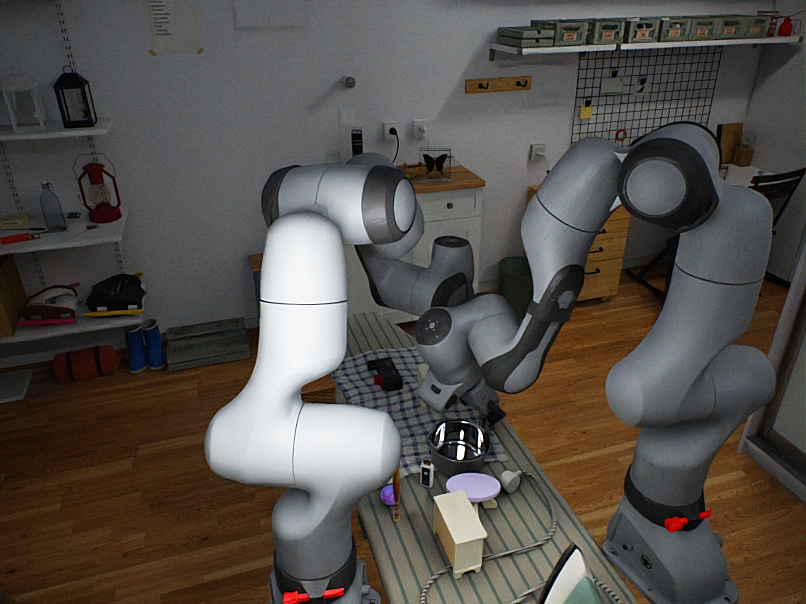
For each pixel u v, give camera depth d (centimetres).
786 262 372.2
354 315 177.6
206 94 282.6
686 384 83.6
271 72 287.1
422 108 317.5
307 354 73.2
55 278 298.1
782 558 206.0
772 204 375.5
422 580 99.9
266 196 82.4
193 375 301.9
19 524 220.4
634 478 99.0
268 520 221.4
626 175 74.4
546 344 95.5
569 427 265.9
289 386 74.1
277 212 80.5
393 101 311.2
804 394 225.2
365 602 92.1
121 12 258.3
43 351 311.1
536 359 96.5
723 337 81.1
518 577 100.3
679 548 94.7
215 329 329.9
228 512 224.8
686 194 71.6
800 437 229.6
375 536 107.7
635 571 100.0
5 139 243.6
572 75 335.6
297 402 79.0
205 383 296.0
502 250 372.7
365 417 76.9
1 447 256.5
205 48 274.1
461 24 304.6
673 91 360.4
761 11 330.8
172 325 327.7
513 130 339.3
